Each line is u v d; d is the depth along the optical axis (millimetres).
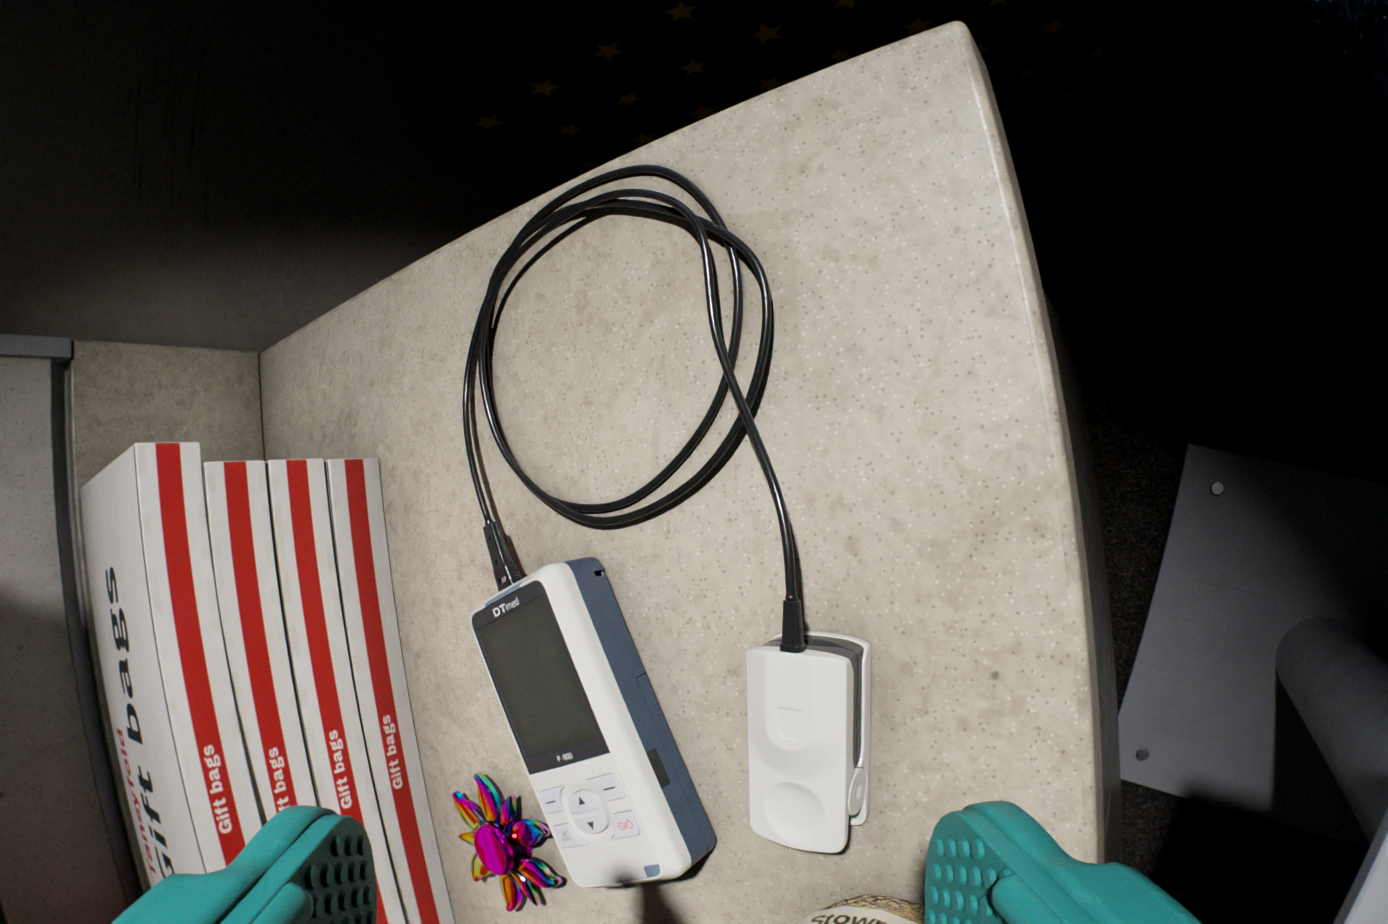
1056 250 940
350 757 310
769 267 232
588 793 239
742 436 239
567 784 246
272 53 473
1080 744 181
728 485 242
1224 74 792
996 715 194
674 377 253
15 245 318
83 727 307
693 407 249
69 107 344
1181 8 814
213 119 431
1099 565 693
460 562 319
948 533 203
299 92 494
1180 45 821
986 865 81
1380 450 711
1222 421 826
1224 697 809
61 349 324
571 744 244
